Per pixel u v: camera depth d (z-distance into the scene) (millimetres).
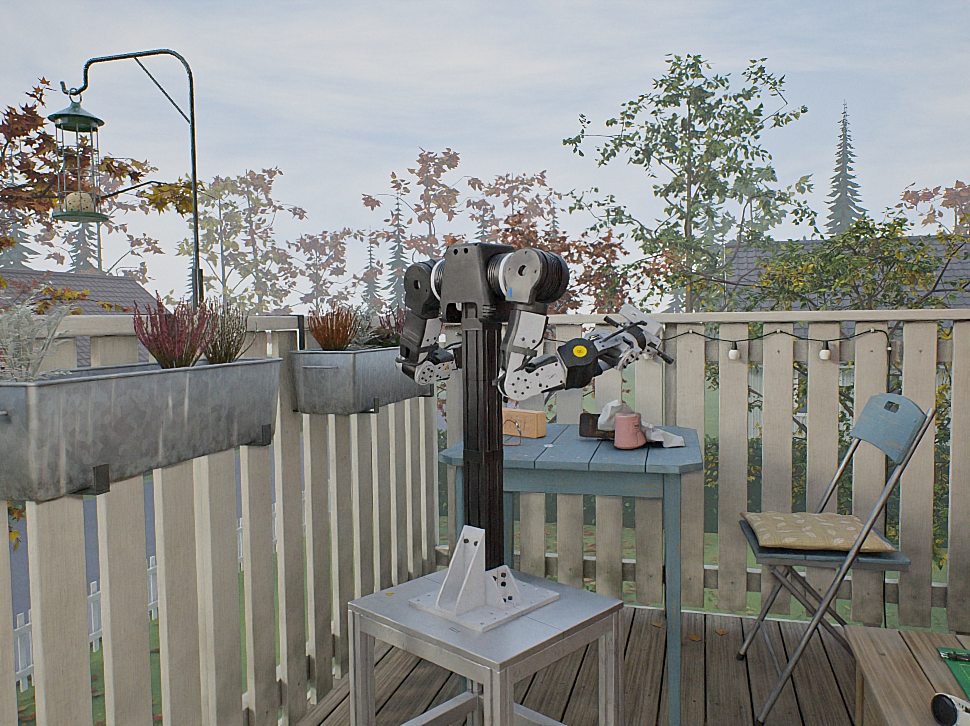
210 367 1256
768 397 2587
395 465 2564
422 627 1515
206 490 1597
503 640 1449
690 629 2640
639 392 2708
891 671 1325
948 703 1143
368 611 1607
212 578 1608
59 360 1223
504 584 1629
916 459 2471
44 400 944
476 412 1598
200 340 1420
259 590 1778
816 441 2553
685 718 2055
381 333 2069
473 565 1577
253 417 1395
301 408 1836
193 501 1546
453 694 2203
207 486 1596
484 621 1516
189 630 1536
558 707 2121
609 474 1969
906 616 2507
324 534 2083
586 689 2222
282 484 1874
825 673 2302
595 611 1587
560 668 2357
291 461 1914
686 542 2693
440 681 2282
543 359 1495
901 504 2492
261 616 1786
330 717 2083
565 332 2770
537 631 1489
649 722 2037
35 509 1182
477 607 1590
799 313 2524
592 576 2817
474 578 1581
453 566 1611
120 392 1068
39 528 1187
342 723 2051
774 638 2557
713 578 2695
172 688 1487
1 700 1124
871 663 1356
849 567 1930
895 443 1936
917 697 1234
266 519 1805
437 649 1466
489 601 1600
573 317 2737
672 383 2694
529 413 2337
